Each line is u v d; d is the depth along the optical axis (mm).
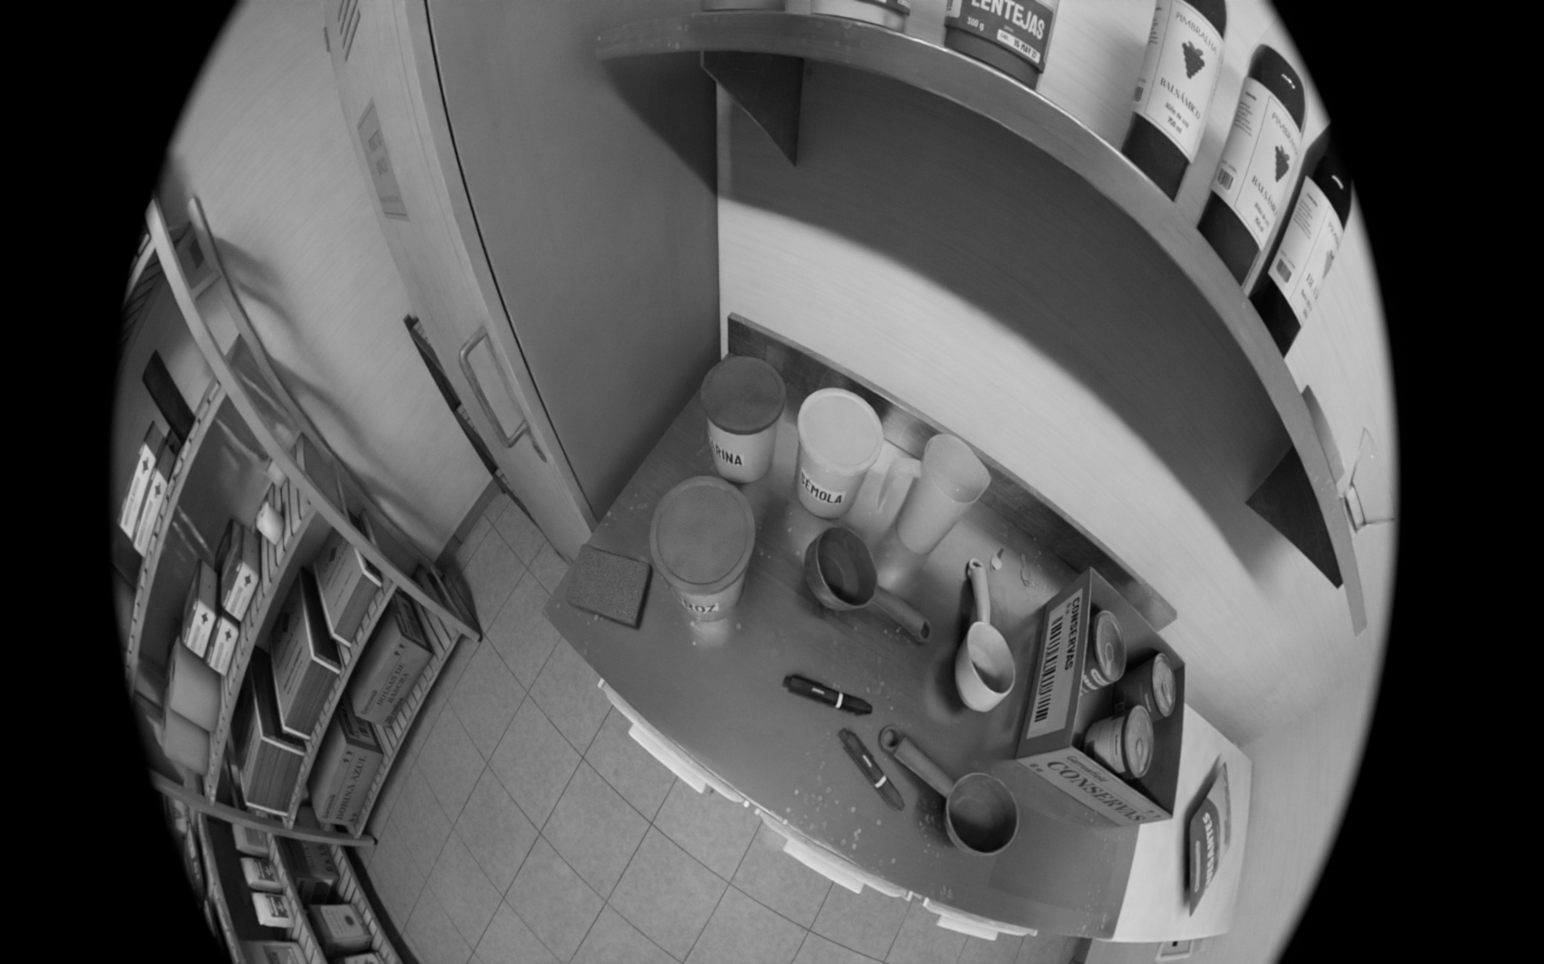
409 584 886
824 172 470
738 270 676
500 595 1409
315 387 612
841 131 416
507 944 721
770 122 376
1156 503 397
